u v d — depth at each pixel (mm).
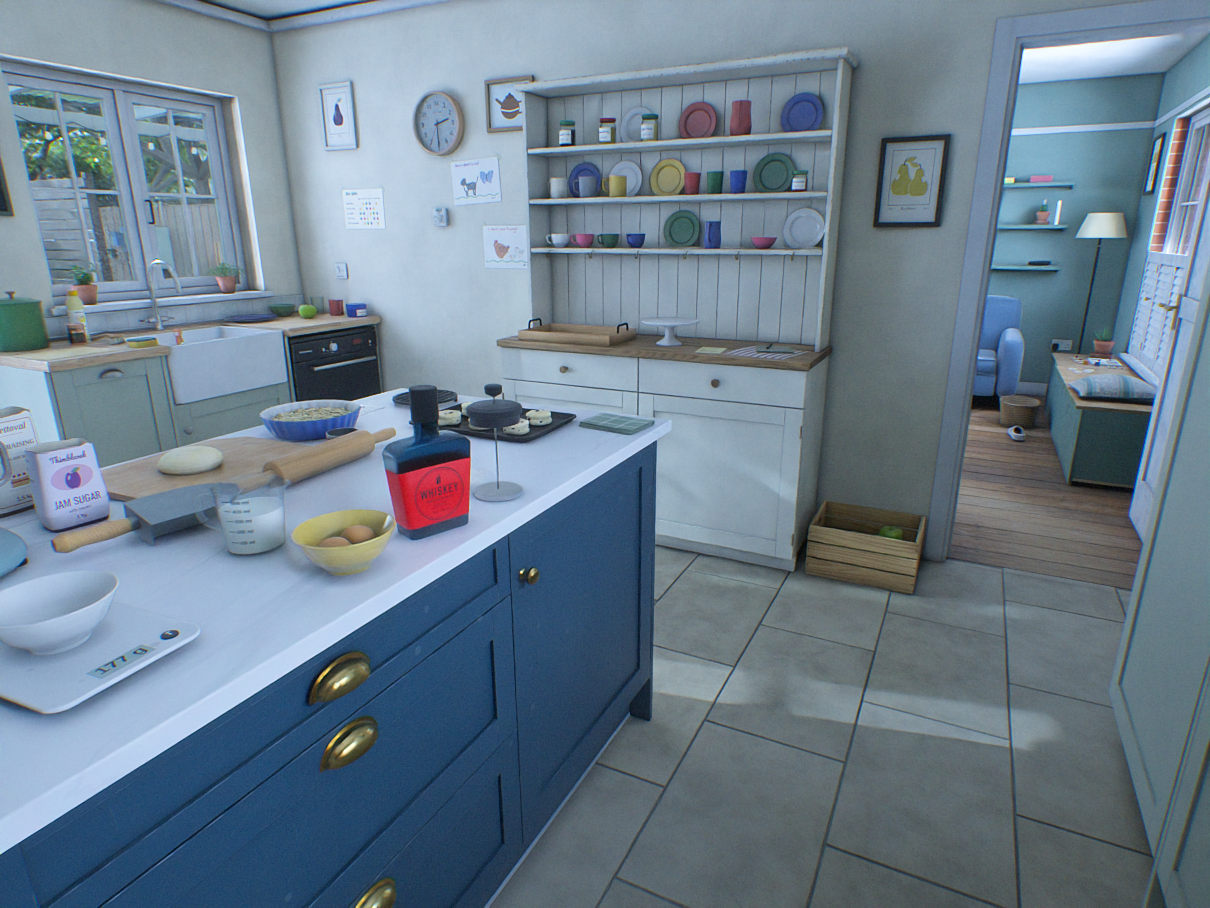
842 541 2888
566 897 1540
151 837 745
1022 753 1961
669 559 3136
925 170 2745
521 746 1426
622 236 3358
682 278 3280
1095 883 1569
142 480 1334
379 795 1072
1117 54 4798
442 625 1144
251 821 857
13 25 2969
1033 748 1980
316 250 4271
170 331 3602
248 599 935
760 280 3125
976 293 2774
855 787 1843
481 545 1143
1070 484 4024
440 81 3597
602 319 3517
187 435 3270
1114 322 5871
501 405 1251
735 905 1521
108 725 695
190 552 1073
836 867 1612
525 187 3309
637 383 3043
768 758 1946
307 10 3794
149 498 1160
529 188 3315
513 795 1423
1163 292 4555
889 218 2844
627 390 3072
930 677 2298
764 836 1695
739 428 2895
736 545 3030
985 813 1759
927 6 2612
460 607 1192
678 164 3139
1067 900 1529
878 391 3039
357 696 992
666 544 3260
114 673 747
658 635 2543
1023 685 2255
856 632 2558
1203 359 1606
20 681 734
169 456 1363
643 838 1690
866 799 1804
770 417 2817
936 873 1595
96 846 703
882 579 2855
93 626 792
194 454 1373
